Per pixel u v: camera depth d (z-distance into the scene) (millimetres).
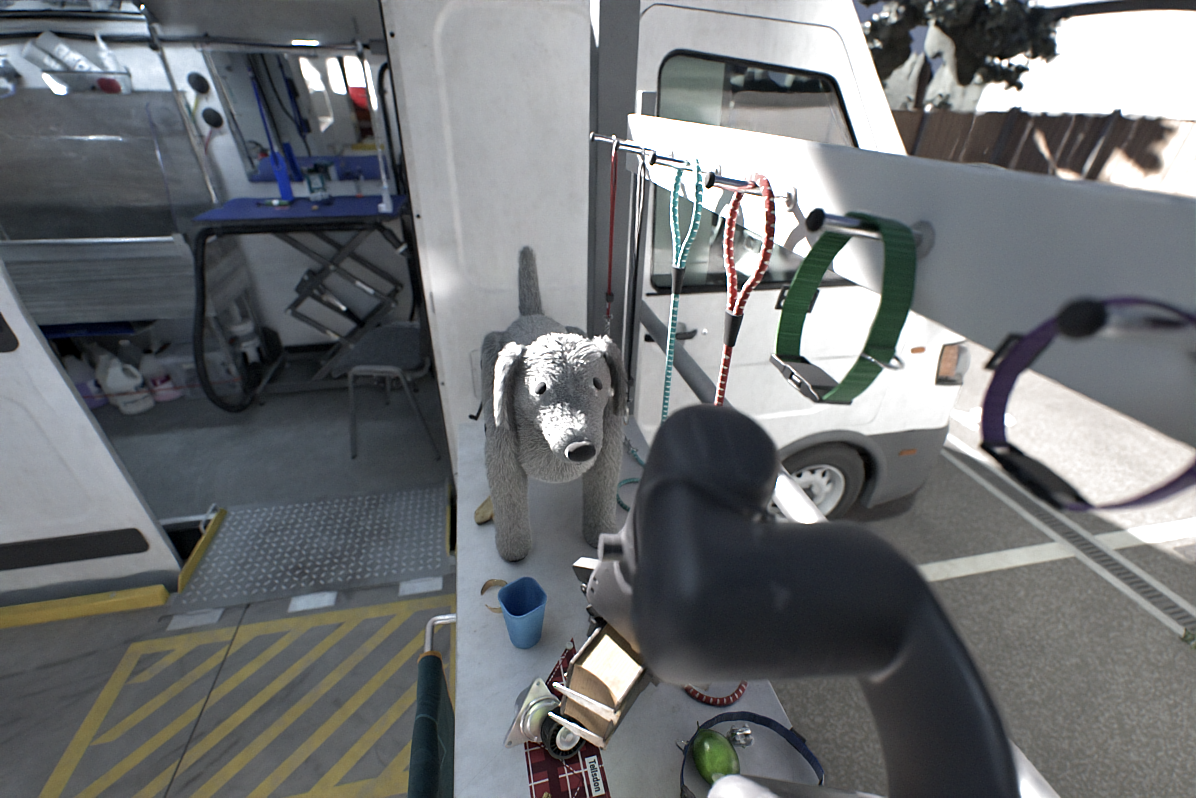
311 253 2623
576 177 1600
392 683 1552
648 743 679
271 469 2410
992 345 321
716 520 243
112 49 2391
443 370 1838
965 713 199
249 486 2306
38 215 2678
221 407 2610
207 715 1467
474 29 1389
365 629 1706
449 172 1514
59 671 1575
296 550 1982
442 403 1908
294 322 3285
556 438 600
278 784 1324
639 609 232
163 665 1592
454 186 1539
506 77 1450
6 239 2694
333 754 1384
